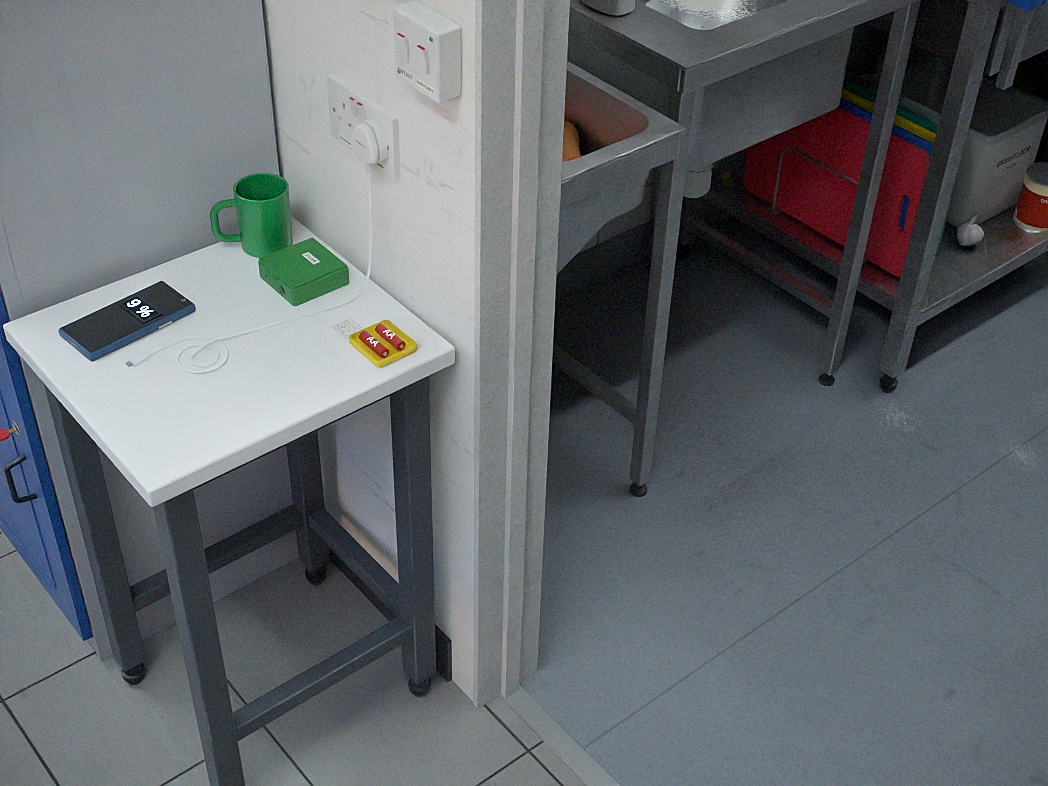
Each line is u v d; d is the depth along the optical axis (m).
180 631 1.821
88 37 1.702
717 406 2.834
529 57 1.534
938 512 2.612
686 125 2.123
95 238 1.858
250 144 1.943
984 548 2.543
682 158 2.160
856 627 2.390
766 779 2.149
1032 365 2.964
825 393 2.875
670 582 2.459
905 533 2.568
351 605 2.399
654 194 3.080
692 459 2.709
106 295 1.863
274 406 1.696
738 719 2.235
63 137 1.750
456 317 1.785
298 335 1.806
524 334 1.786
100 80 1.743
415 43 1.539
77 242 1.843
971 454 2.741
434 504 2.064
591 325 3.035
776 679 2.299
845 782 2.149
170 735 2.184
